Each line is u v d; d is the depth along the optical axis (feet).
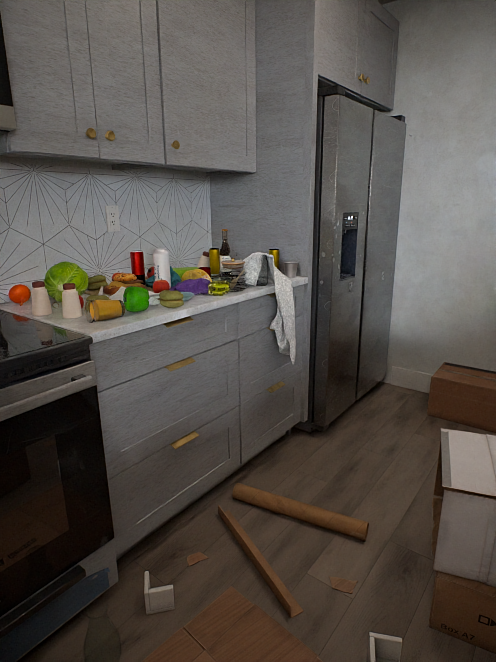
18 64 4.066
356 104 6.681
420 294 9.423
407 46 8.493
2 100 3.806
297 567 5.086
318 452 7.467
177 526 5.761
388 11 7.994
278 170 6.934
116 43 4.846
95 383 4.036
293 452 7.474
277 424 7.178
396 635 4.260
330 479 6.725
